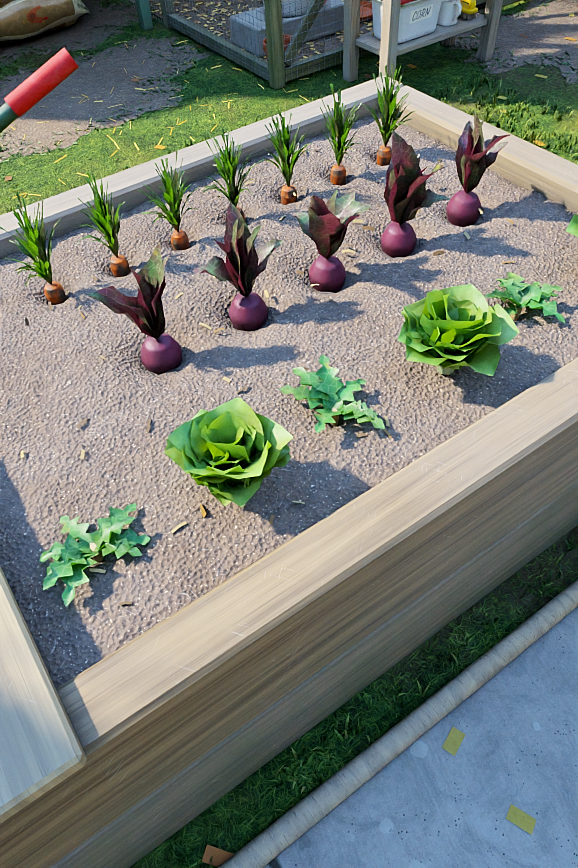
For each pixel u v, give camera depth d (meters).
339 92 1.113
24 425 0.848
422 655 1.009
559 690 0.964
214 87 2.423
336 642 0.759
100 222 1.013
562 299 0.953
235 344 0.930
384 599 0.763
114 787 0.637
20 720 0.548
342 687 0.899
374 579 0.699
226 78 2.470
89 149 2.157
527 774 0.895
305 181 1.211
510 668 0.988
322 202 0.899
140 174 1.186
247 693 0.691
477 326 0.777
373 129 1.328
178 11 2.979
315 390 0.827
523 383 0.853
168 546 0.718
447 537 0.755
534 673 0.982
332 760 0.920
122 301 0.845
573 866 0.825
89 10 3.059
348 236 1.091
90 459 0.808
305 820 0.846
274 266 1.040
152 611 0.669
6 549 0.726
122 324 0.962
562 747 0.914
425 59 2.484
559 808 0.867
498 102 2.217
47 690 0.564
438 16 2.306
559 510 0.990
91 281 1.043
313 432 0.815
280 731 0.856
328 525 0.684
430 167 1.219
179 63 2.586
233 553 0.708
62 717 0.550
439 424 0.812
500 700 0.959
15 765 0.526
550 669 0.984
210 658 0.598
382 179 1.207
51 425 0.842
